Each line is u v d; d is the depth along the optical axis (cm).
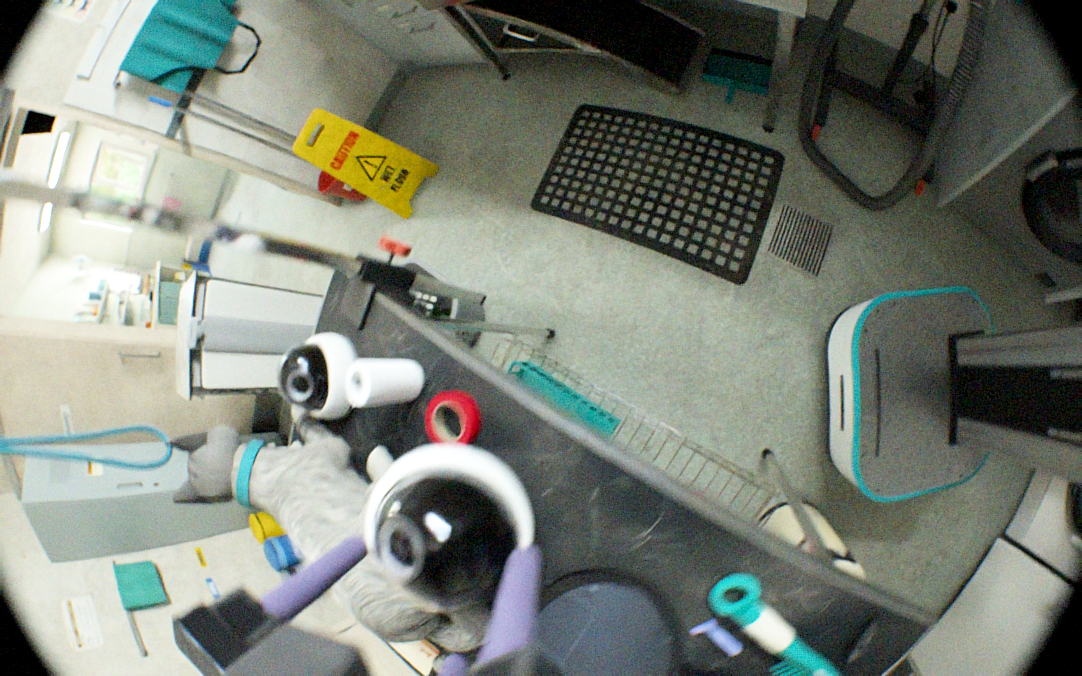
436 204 143.5
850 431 55.9
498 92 134.7
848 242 74.8
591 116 113.4
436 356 36.0
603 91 112.4
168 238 323.9
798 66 78.7
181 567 93.8
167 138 79.2
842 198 75.3
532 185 122.7
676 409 96.2
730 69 90.4
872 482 49.5
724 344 91.4
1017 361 20.8
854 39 61.8
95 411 77.9
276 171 136.9
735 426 88.0
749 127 88.8
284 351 99.1
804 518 40.2
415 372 35.9
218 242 23.2
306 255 32.6
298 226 207.7
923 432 44.3
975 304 38.1
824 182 77.9
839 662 14.5
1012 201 28.8
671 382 97.5
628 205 105.9
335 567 13.6
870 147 69.0
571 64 119.3
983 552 34.7
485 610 29.6
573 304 112.7
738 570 21.5
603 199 109.7
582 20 89.6
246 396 170.1
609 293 107.6
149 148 236.0
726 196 92.6
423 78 161.2
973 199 42.9
